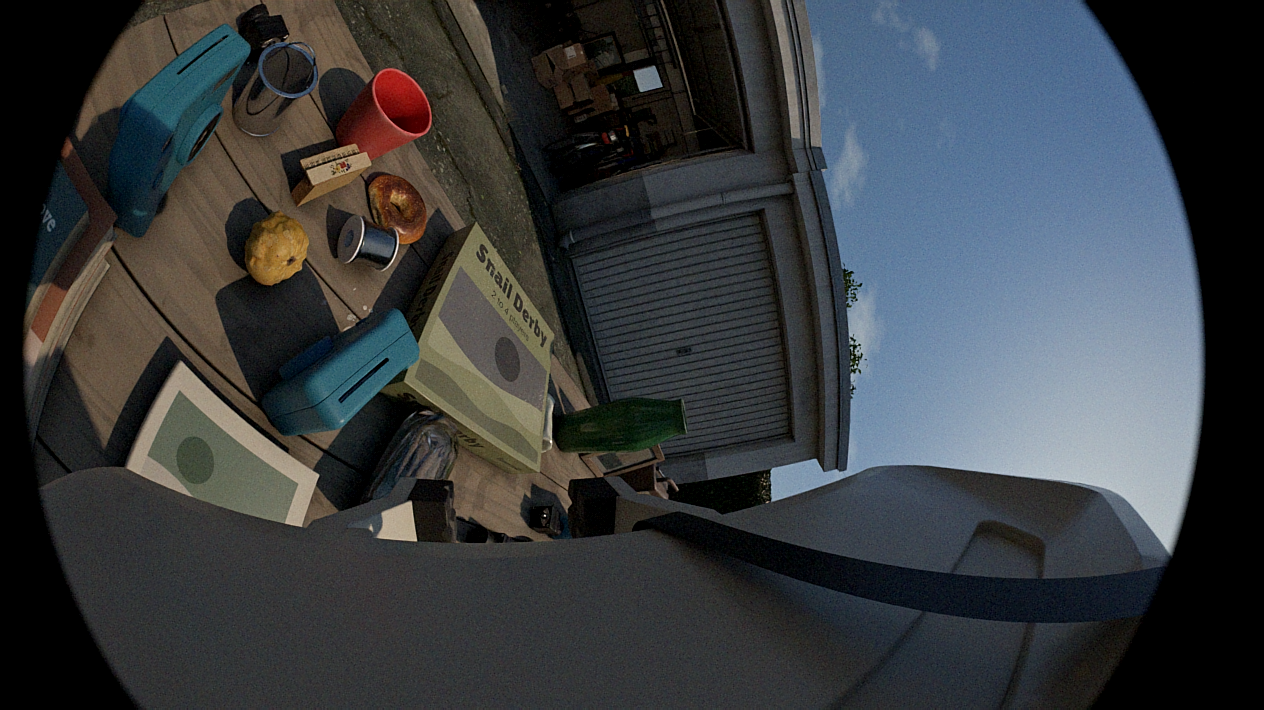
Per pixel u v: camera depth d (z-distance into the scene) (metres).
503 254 2.096
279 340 0.208
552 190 3.254
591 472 0.908
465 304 0.423
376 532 0.050
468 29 1.762
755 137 2.479
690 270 3.219
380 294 0.345
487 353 0.456
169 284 0.093
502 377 0.482
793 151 2.351
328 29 0.192
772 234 2.809
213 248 0.134
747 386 3.450
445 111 1.544
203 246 0.124
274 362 0.201
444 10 1.418
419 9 1.156
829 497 0.054
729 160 2.678
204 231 0.122
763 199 2.727
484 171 1.966
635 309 3.441
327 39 0.198
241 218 0.160
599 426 0.705
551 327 2.662
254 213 0.174
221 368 0.146
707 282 3.221
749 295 3.174
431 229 0.450
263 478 0.151
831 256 2.537
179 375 0.094
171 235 0.088
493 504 0.480
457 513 0.400
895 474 0.061
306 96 0.202
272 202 0.193
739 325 3.282
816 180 2.363
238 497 0.124
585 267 3.409
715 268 3.173
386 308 0.353
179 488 0.077
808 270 2.767
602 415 0.714
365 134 0.260
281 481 0.166
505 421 0.466
